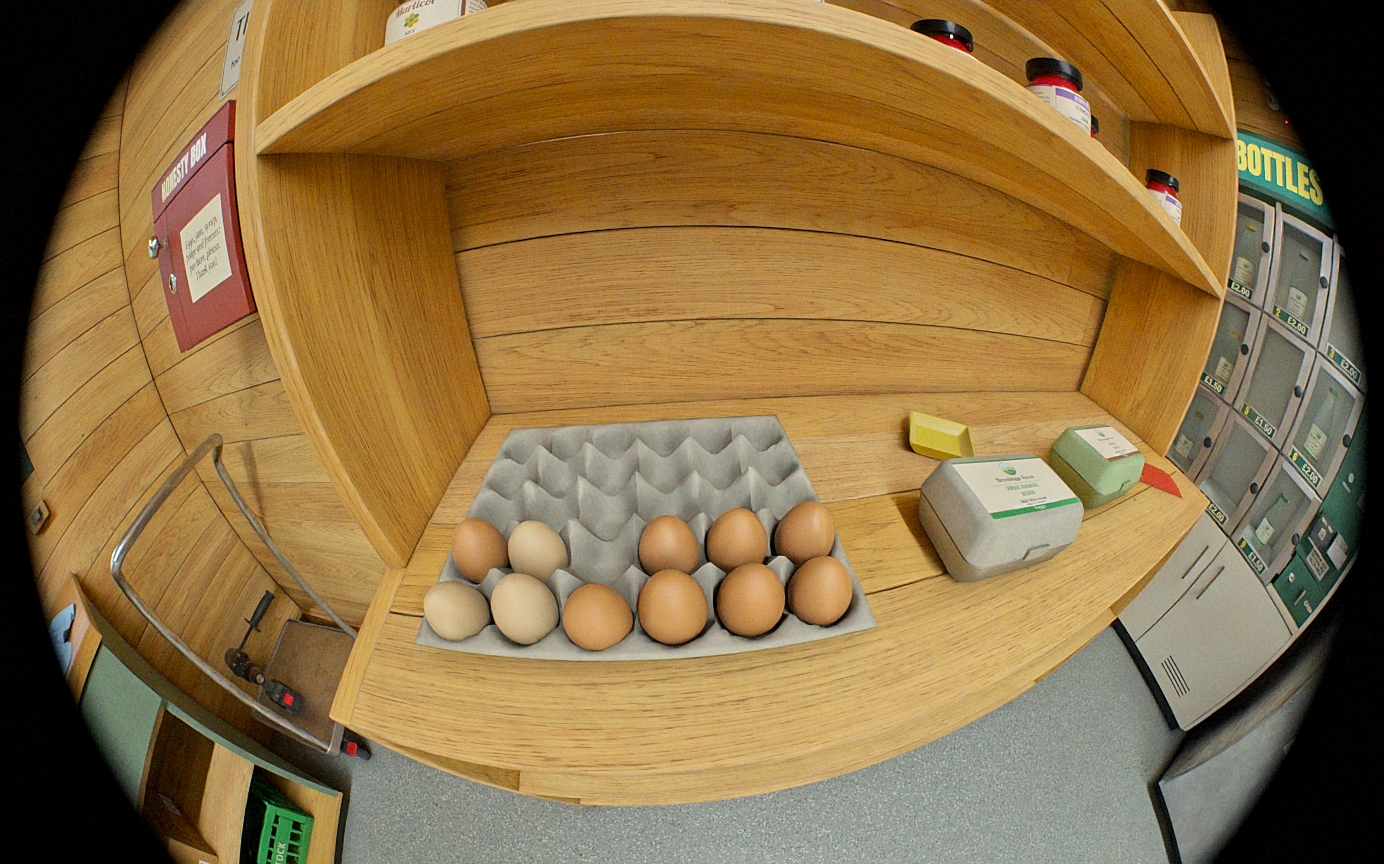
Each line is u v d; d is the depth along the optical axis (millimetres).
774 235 410
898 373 534
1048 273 445
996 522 214
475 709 174
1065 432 324
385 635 204
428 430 323
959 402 513
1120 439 295
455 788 561
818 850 483
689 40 120
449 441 365
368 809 408
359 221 193
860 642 220
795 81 168
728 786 353
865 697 186
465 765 247
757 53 132
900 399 517
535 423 464
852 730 169
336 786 418
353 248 194
